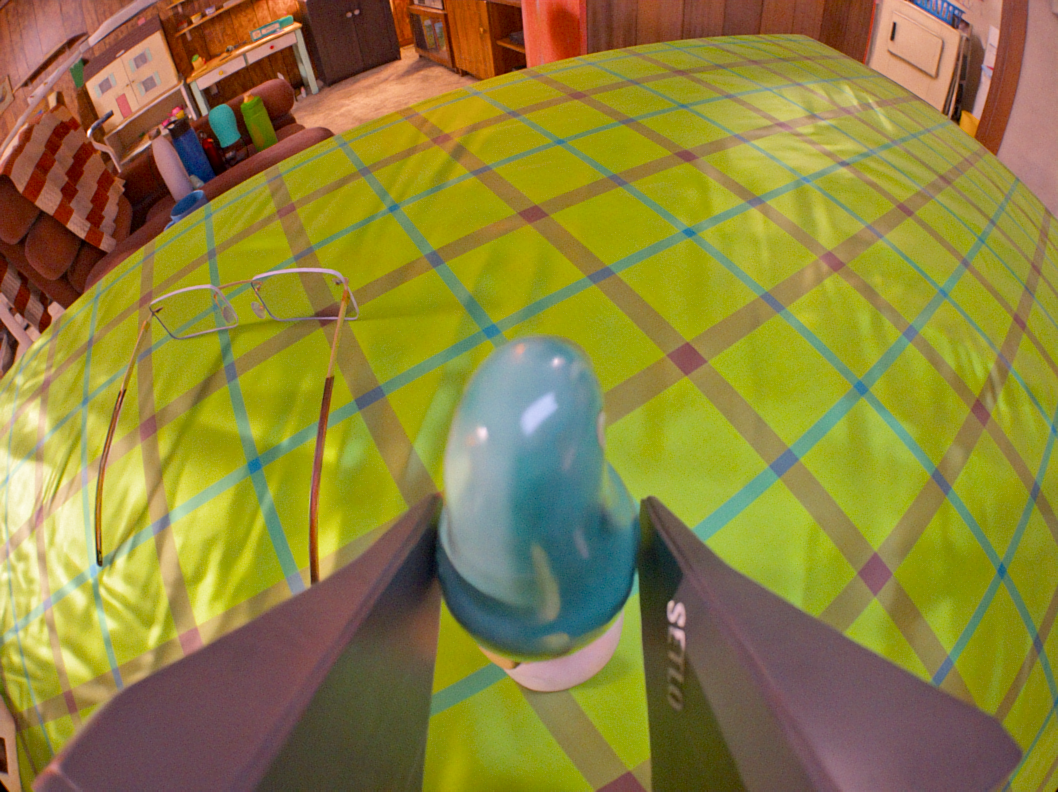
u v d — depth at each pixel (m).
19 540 0.171
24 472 0.200
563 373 0.054
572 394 0.053
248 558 0.174
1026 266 0.246
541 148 0.317
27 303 0.750
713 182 0.287
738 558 0.164
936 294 0.228
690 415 0.198
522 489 0.050
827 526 0.166
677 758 0.053
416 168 0.314
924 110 0.405
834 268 0.241
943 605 0.138
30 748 0.083
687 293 0.234
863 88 0.415
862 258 0.245
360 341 0.231
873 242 0.254
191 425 0.212
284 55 2.601
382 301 0.245
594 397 0.056
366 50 2.671
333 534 0.179
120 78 1.687
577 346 0.064
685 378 0.208
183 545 0.177
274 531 0.180
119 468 0.200
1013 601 0.126
